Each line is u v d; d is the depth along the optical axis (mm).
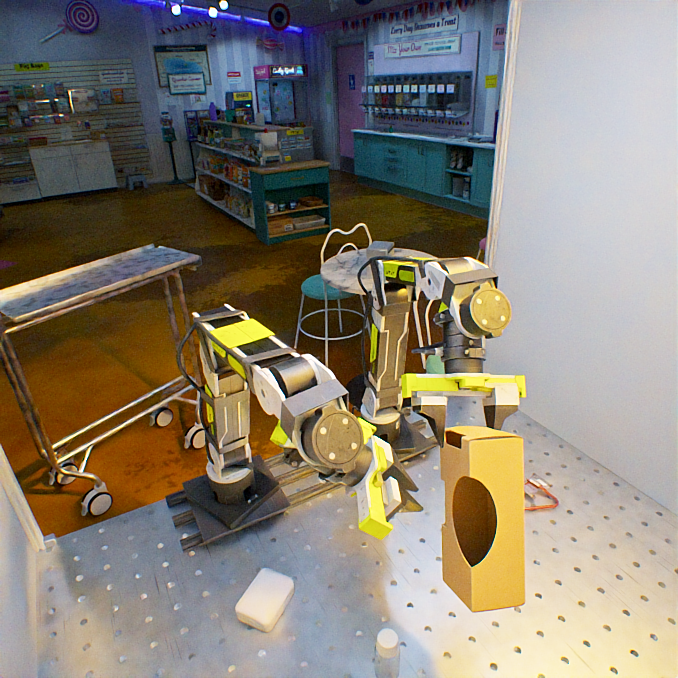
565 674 732
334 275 2354
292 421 531
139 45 8189
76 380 3010
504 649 772
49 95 7705
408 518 1018
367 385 1126
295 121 9259
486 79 5872
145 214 6926
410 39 6842
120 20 7917
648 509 1008
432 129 6895
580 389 1131
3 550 782
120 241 5742
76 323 3754
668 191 850
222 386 826
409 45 6824
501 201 1198
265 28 9035
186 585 896
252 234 5767
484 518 721
